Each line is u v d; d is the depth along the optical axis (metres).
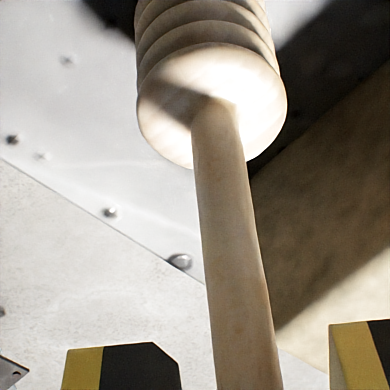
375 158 0.142
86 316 1.384
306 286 0.140
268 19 0.148
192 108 0.125
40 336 1.407
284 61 0.153
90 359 0.076
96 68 0.152
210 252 0.105
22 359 1.439
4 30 0.146
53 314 1.377
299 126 0.162
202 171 0.115
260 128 0.128
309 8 0.147
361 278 0.133
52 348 1.427
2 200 1.226
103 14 0.145
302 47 0.152
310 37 0.150
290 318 0.140
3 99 0.154
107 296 1.359
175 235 0.177
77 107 0.156
